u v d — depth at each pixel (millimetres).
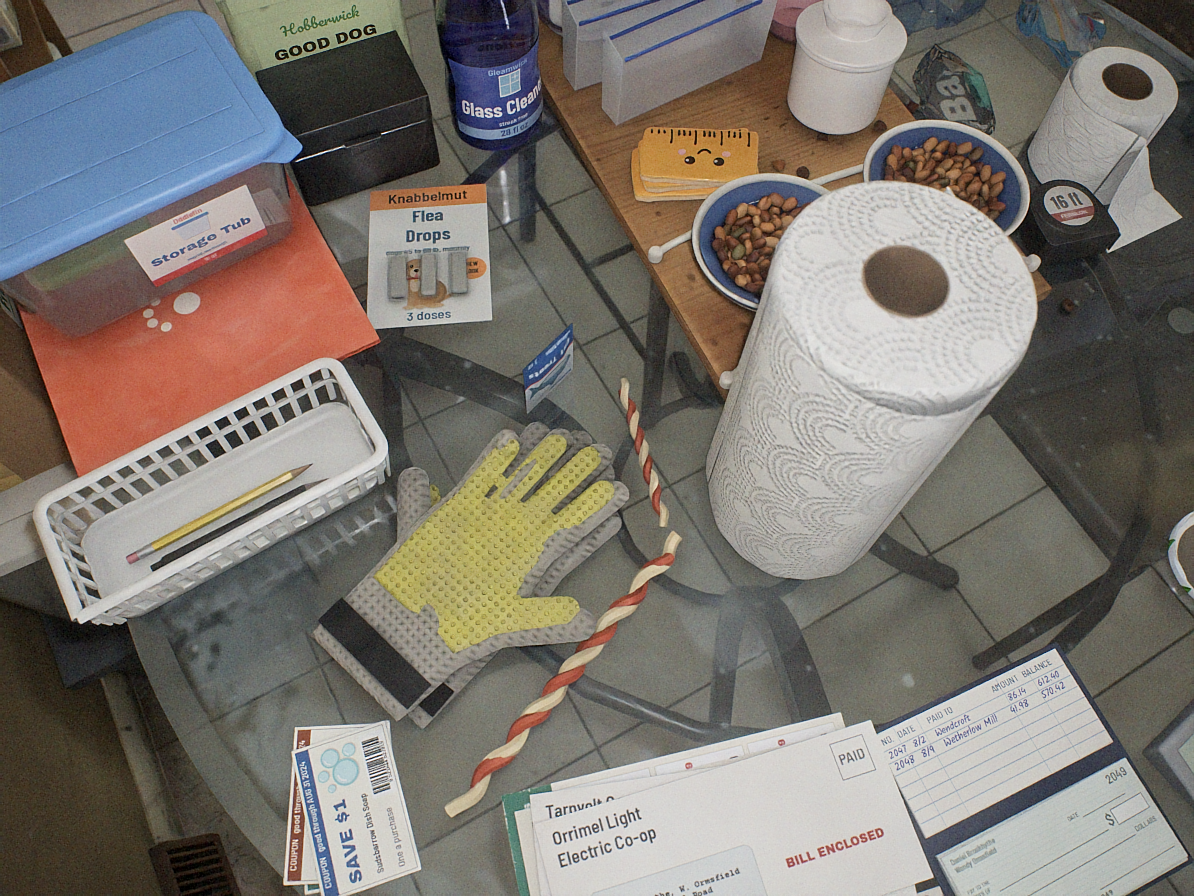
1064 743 640
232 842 1295
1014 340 458
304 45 814
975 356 453
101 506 892
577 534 672
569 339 722
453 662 630
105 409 692
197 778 1331
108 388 700
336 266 752
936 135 785
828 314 462
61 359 710
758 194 755
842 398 461
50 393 697
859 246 481
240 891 1267
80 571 1091
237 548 660
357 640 631
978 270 476
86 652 1109
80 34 1995
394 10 822
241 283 743
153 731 1359
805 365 466
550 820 614
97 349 715
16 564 878
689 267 799
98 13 2022
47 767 1032
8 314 856
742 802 620
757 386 531
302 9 784
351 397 688
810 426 500
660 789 623
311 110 777
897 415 451
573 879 598
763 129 870
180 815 1309
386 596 649
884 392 447
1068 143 818
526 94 828
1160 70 795
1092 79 787
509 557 661
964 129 783
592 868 601
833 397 466
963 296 469
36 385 836
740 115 877
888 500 555
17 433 844
